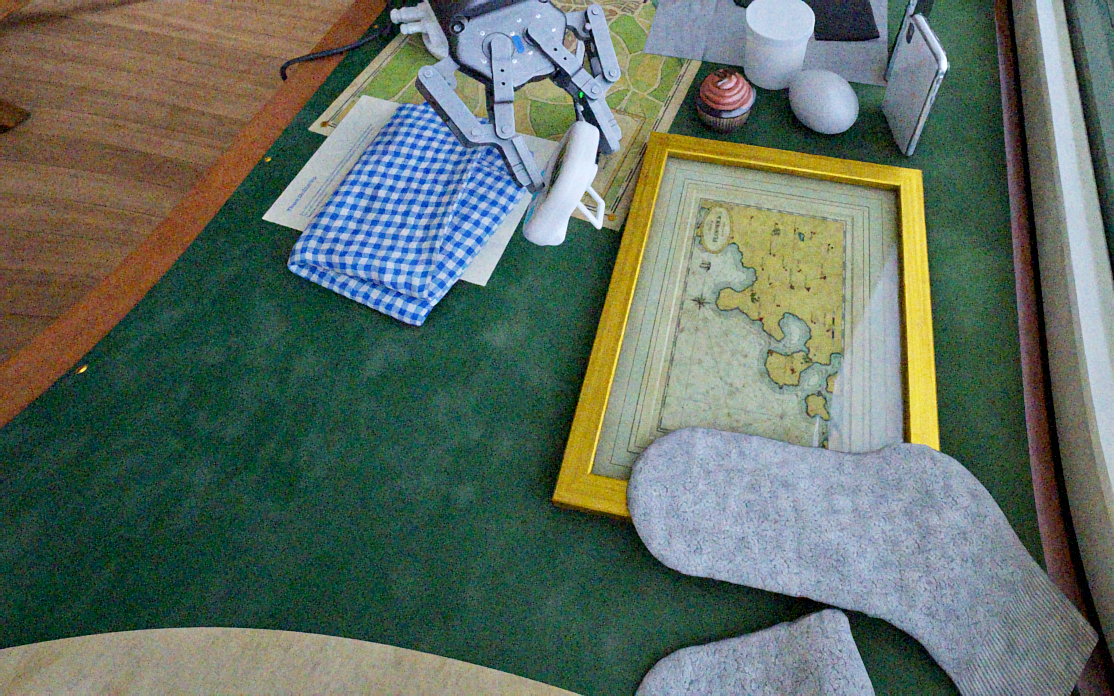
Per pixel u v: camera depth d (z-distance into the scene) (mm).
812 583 458
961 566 465
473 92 790
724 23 867
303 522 507
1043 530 505
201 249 655
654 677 444
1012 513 509
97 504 527
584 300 620
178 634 480
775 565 465
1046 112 694
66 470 543
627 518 494
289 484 522
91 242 1362
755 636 455
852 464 513
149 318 611
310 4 1839
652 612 469
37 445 556
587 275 636
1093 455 485
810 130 751
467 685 451
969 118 762
